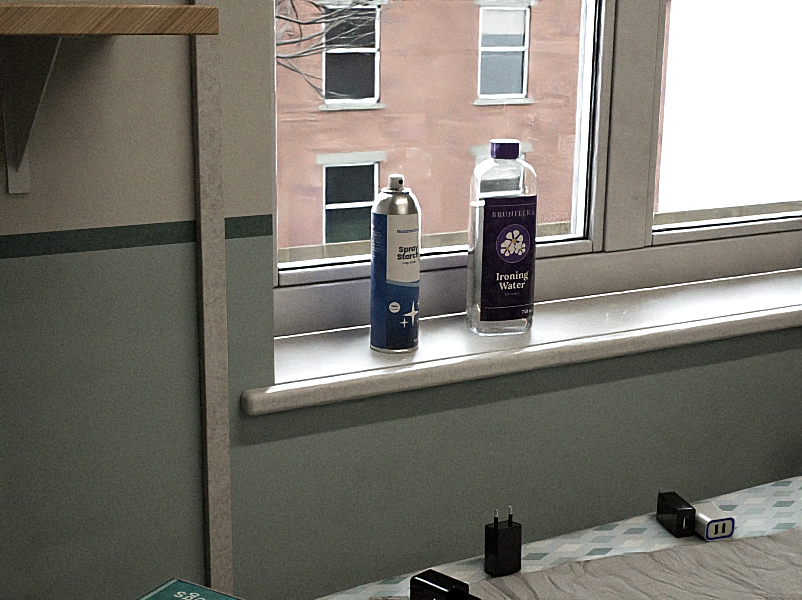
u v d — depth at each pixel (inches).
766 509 55.79
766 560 50.54
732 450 64.51
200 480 49.34
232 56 46.07
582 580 48.56
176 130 45.62
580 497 59.86
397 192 53.20
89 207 44.64
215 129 45.71
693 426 62.67
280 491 51.32
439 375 52.85
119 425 47.09
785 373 65.24
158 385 47.52
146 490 48.26
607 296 65.69
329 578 53.53
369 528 54.00
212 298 47.16
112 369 46.45
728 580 48.74
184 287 47.16
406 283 53.84
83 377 45.95
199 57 44.80
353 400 52.12
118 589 48.60
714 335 60.59
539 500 58.58
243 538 50.93
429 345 55.90
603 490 60.52
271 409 49.14
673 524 52.76
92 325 45.68
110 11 33.39
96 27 33.30
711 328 60.41
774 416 65.56
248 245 48.11
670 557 50.61
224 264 47.10
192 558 49.94
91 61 43.51
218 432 48.56
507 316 57.18
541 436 57.76
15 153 42.76
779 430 66.01
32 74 39.21
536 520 58.77
